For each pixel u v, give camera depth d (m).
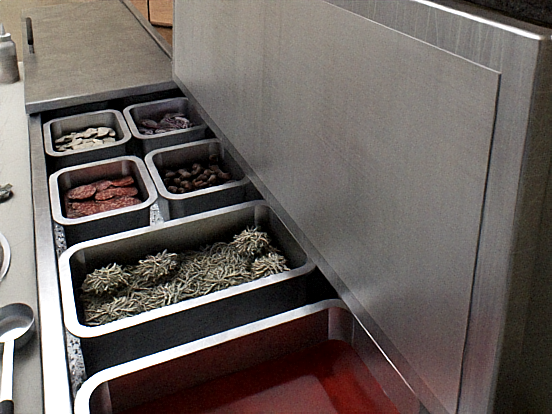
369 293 0.572
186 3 1.157
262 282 0.713
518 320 0.418
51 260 0.762
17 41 3.223
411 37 0.491
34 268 1.001
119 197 0.954
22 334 0.823
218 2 0.968
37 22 1.876
